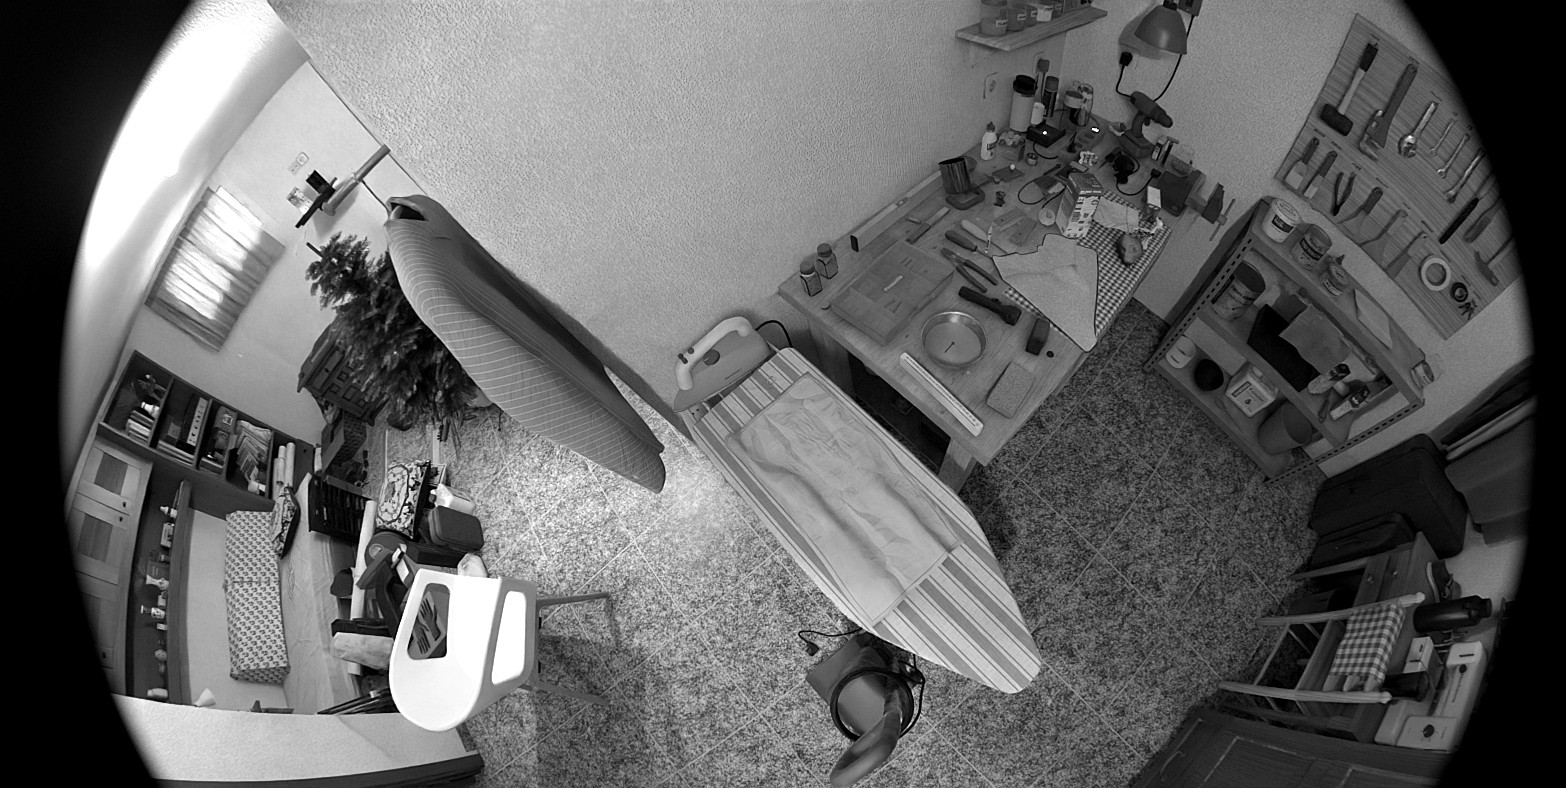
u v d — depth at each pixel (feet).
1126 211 3.298
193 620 2.952
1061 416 5.542
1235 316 3.741
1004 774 3.872
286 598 5.184
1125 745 3.610
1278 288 3.403
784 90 2.392
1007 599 2.405
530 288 2.245
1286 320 3.514
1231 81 2.369
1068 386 5.688
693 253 2.918
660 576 5.778
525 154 1.710
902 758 4.233
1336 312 2.320
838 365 4.658
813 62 2.340
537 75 1.464
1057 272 3.151
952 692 4.461
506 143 1.603
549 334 2.617
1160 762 3.127
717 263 3.130
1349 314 2.214
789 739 4.580
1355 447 3.146
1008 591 2.425
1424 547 1.505
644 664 5.289
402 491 6.253
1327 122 1.617
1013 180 3.727
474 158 1.540
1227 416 4.598
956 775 4.002
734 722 4.780
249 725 1.826
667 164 2.301
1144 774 3.352
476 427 7.766
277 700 4.002
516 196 1.829
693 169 2.440
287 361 6.770
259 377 6.220
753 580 5.523
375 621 5.024
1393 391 2.312
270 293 5.611
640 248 2.601
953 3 2.495
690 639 5.338
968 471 3.846
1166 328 5.503
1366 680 1.442
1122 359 5.653
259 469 6.277
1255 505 4.272
